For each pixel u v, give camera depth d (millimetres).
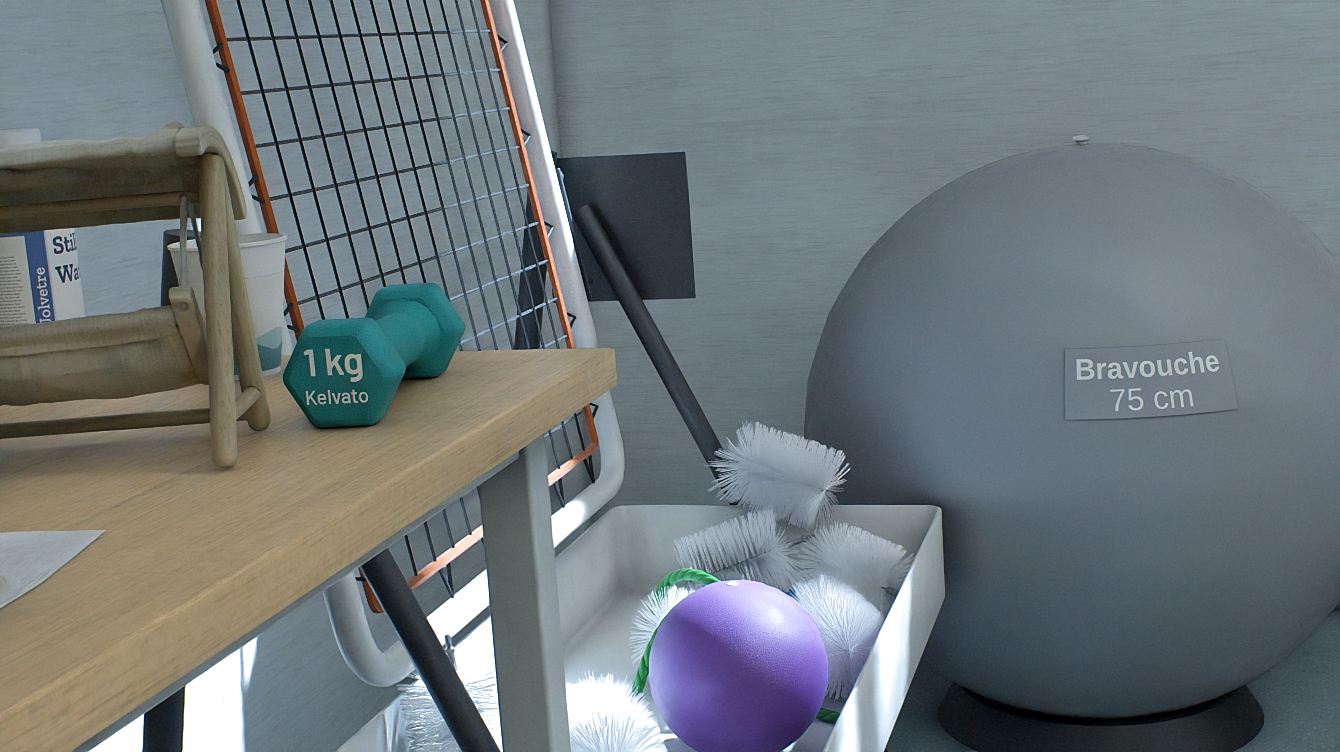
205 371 916
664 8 2943
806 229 2951
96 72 1736
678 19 2940
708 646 1631
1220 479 2059
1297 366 2098
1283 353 2094
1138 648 2142
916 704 2564
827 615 1796
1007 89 2828
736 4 2911
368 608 2290
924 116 2868
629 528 2239
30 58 1637
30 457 948
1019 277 2134
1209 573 2087
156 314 891
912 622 1880
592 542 2147
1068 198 2191
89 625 647
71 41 1698
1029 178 2251
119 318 891
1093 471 2061
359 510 803
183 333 897
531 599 1137
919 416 2154
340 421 964
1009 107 2832
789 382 3007
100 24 1744
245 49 2014
